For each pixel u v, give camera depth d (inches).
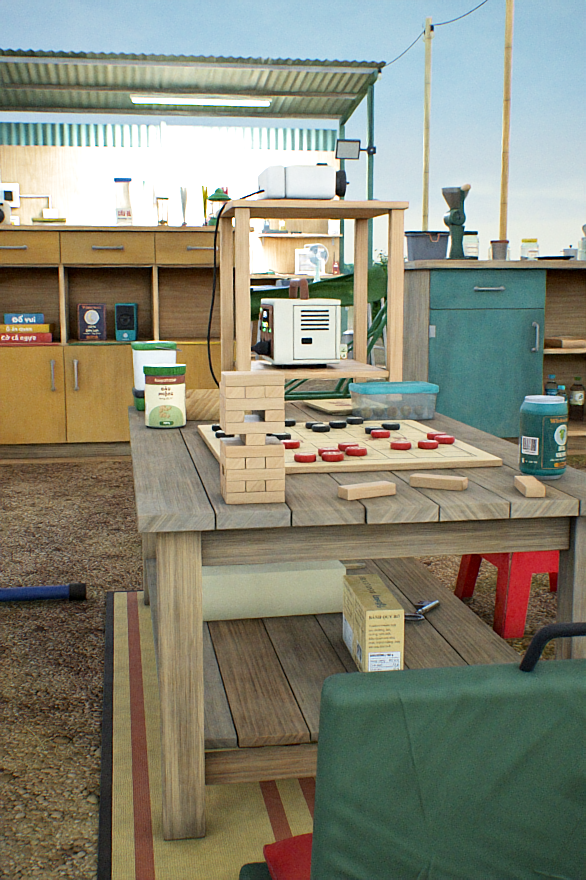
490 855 31.90
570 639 58.45
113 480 160.23
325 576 79.90
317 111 394.00
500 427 183.17
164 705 55.01
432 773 30.28
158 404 82.00
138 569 110.33
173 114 387.52
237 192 394.15
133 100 360.77
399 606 66.66
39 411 177.14
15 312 190.48
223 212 107.32
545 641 29.72
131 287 193.18
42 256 173.47
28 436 177.46
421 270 182.33
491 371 181.37
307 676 67.54
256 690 65.22
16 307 190.38
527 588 89.07
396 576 90.55
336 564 81.12
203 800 56.16
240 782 58.00
